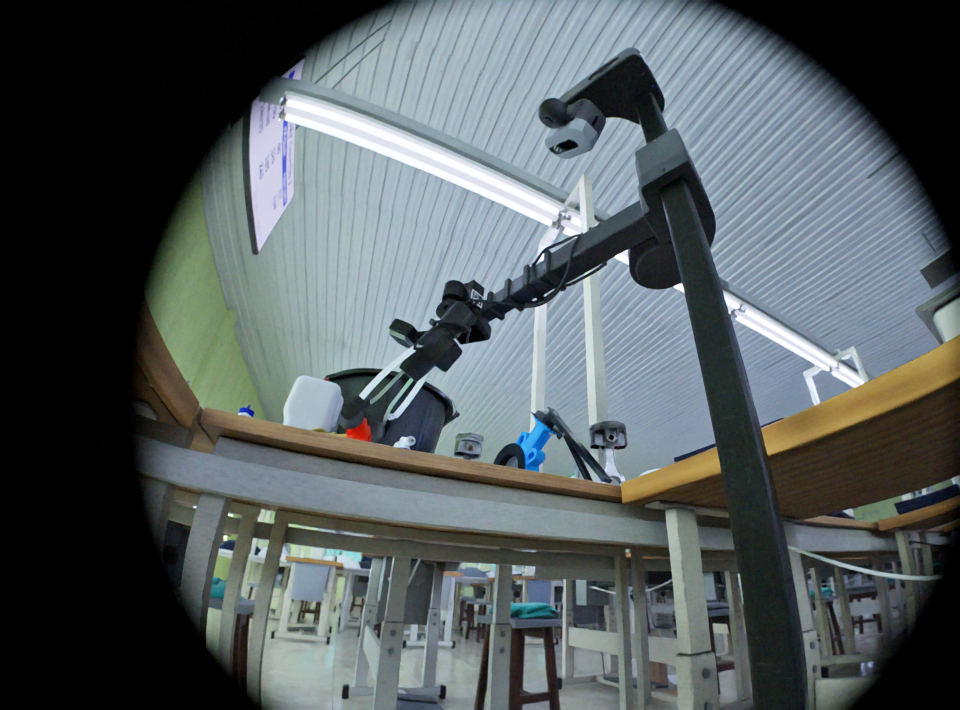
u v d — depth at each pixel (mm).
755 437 308
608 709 1694
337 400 718
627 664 1215
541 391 1456
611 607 2496
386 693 940
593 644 2033
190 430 449
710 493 614
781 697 223
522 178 1569
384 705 924
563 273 662
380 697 929
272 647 2498
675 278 660
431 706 1431
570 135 595
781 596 251
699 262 414
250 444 473
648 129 581
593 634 2056
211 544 401
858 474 534
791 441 428
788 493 625
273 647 2507
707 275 401
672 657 1543
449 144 1429
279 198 1969
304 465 499
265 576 844
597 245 607
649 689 1211
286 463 488
